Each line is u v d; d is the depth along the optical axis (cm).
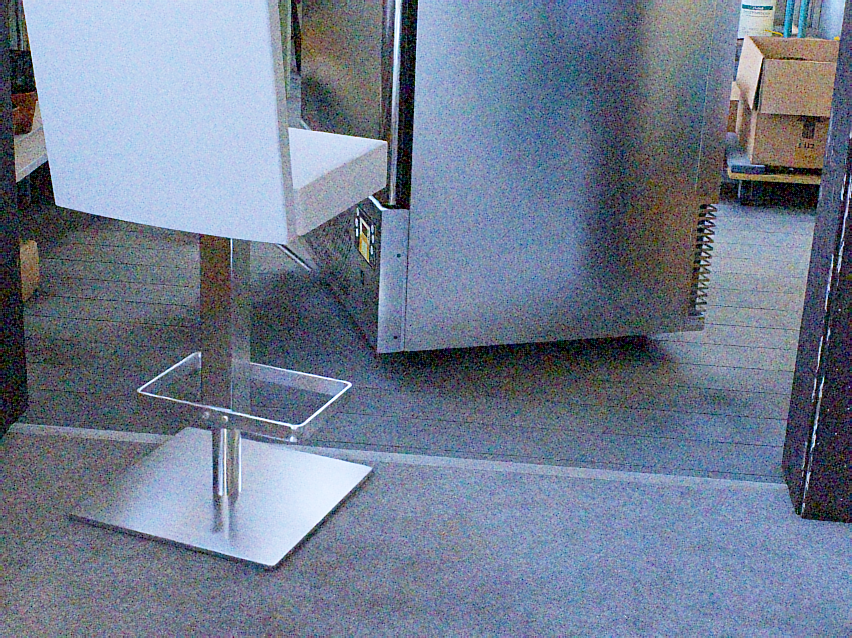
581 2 295.8
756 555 247.9
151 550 241.1
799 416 265.4
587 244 314.9
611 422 296.4
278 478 264.4
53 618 221.0
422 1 286.5
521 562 242.4
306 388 267.0
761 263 398.6
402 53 293.4
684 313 327.8
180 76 209.3
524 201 307.3
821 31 649.2
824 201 256.4
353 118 316.6
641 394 310.5
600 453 282.7
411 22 291.2
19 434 279.9
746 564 244.9
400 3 285.4
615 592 234.8
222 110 210.0
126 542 243.2
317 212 226.4
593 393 310.0
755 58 442.6
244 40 203.9
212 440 255.0
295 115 542.2
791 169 497.1
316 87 349.2
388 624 223.3
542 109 301.3
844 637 225.1
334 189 230.7
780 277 387.9
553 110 302.1
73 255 380.8
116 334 330.2
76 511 250.0
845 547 251.8
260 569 236.9
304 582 233.7
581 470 274.8
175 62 208.4
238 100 208.6
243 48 204.5
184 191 219.4
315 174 225.9
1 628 217.9
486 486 267.7
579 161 307.7
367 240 311.1
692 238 321.7
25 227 401.5
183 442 276.5
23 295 341.2
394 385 309.5
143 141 217.2
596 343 337.3
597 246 315.8
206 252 242.0
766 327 351.9
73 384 303.1
